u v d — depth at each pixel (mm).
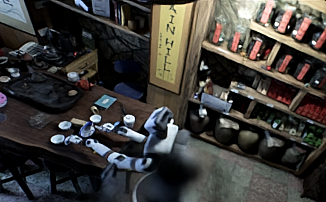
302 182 3405
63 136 1763
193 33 2152
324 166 2729
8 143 1655
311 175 3210
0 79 1948
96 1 2170
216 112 3210
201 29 2104
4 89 1867
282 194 3113
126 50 2738
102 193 2294
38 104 1886
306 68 2282
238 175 3065
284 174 3385
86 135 1840
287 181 3310
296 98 2518
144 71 2938
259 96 2608
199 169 260
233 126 2904
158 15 2074
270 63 2300
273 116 2865
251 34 2379
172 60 2385
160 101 2844
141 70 2910
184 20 2067
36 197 2069
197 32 2131
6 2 2227
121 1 2181
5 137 1652
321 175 2852
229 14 2266
